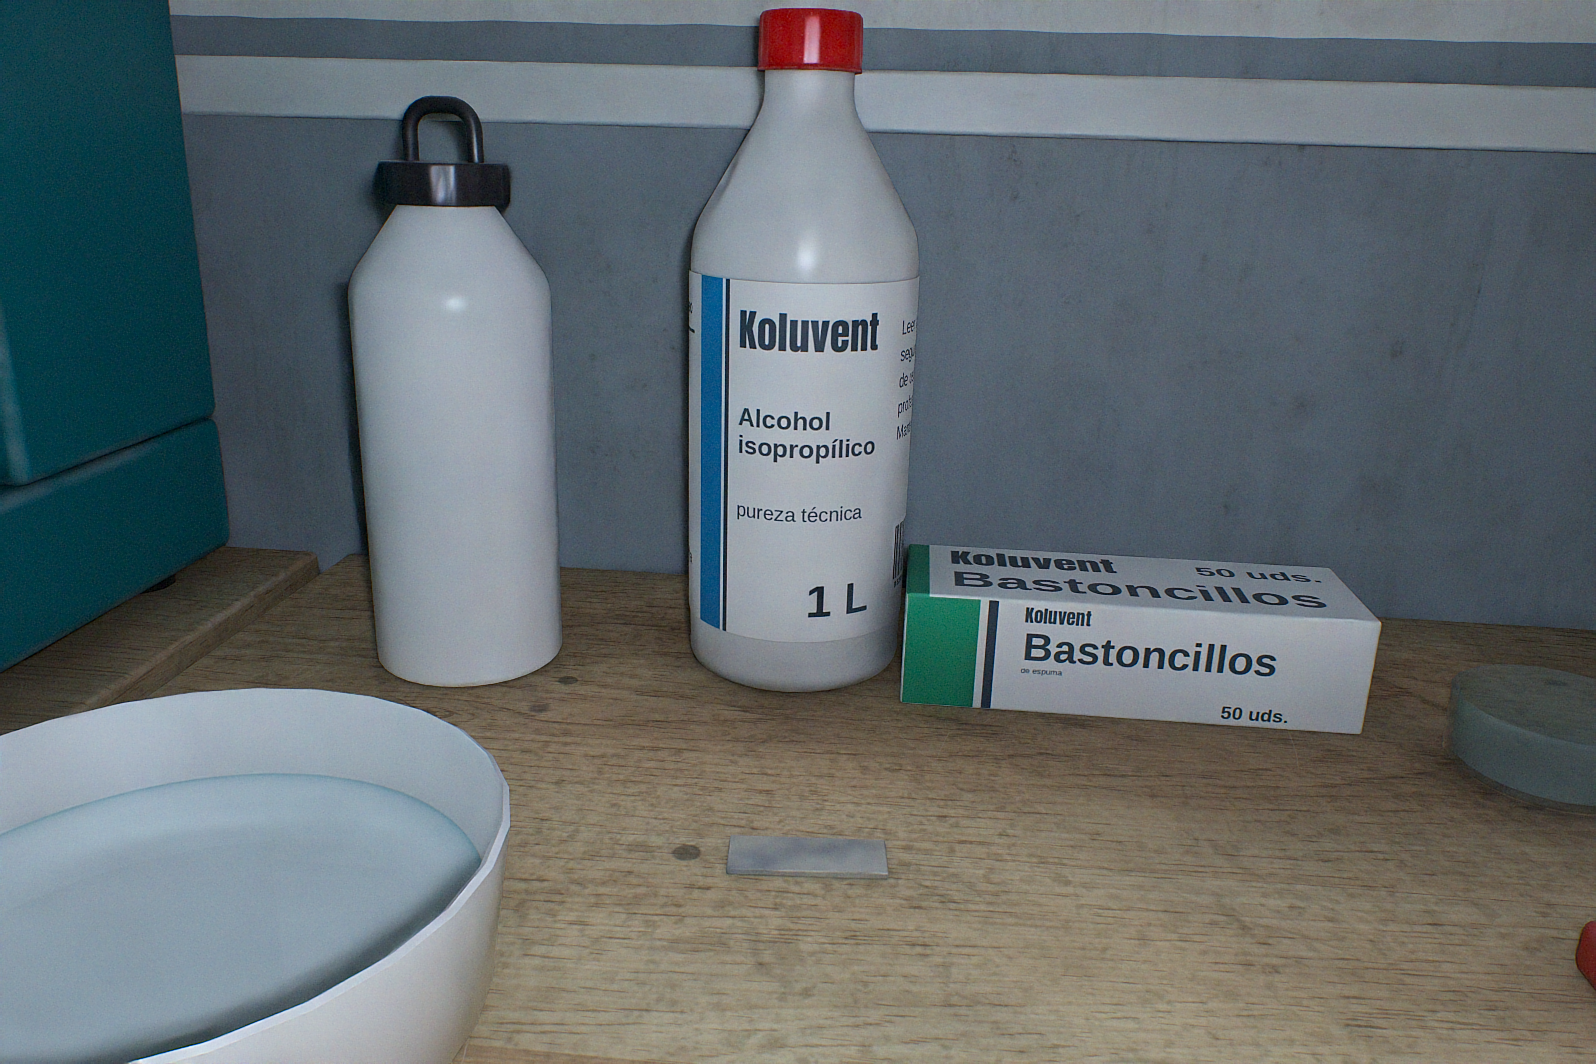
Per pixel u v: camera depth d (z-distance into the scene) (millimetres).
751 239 417
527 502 456
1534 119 491
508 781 399
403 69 531
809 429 431
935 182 538
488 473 441
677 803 389
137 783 336
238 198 573
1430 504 558
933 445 573
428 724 330
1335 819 390
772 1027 291
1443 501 557
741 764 414
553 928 326
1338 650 438
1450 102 492
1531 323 530
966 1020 296
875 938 325
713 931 326
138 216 495
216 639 525
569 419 588
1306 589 464
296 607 538
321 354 591
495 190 432
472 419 433
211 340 595
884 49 524
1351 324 538
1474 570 565
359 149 560
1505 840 380
